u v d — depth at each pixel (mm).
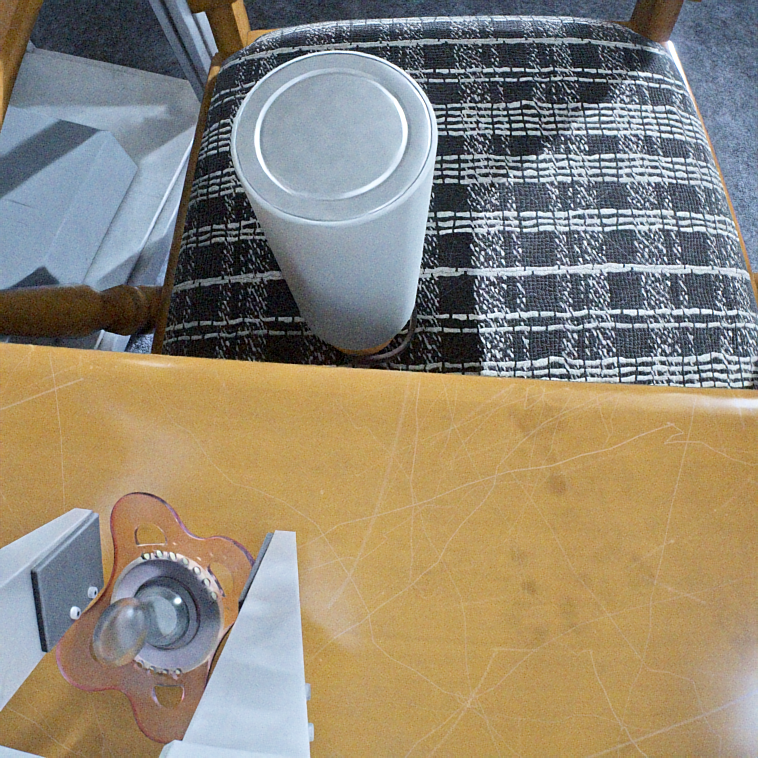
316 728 150
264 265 487
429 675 151
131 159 889
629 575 151
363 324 337
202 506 168
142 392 178
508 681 148
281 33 557
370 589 158
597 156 478
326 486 166
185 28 723
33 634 126
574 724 143
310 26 556
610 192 469
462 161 490
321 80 229
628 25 547
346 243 228
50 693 159
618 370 434
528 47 511
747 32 994
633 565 151
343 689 152
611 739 140
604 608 149
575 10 1040
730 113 958
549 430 163
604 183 472
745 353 433
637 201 465
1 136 810
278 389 174
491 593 154
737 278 451
